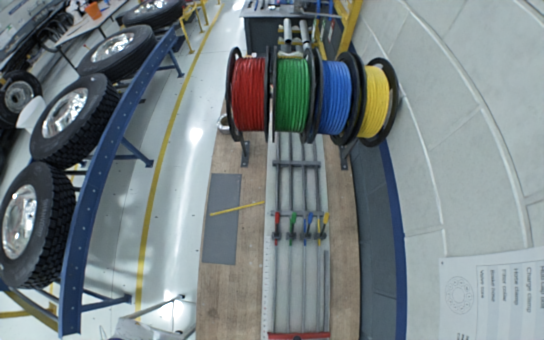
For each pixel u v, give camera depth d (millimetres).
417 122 474
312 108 471
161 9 1955
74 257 974
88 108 1173
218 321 696
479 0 177
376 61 526
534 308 112
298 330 675
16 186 904
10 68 1778
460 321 254
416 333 376
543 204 137
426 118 430
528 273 143
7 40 2947
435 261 377
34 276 700
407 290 463
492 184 241
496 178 233
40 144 1056
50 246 812
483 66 228
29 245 734
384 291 584
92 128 1213
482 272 237
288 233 750
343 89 478
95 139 1288
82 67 1475
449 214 352
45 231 794
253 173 935
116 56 1479
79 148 1183
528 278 140
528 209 164
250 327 690
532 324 104
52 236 833
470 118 289
